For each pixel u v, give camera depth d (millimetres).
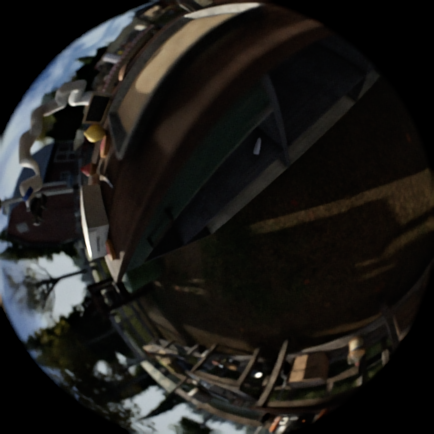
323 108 306
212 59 89
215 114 128
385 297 337
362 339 290
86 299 1509
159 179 175
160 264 1818
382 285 391
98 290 1881
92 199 343
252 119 200
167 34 95
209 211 714
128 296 1866
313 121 354
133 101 189
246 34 51
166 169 167
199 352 1739
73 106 4560
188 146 154
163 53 122
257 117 200
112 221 324
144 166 184
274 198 912
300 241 843
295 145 676
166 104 141
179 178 244
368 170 456
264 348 1114
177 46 102
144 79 162
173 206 323
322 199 715
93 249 375
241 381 650
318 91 283
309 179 745
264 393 395
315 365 453
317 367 416
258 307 1096
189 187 294
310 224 786
